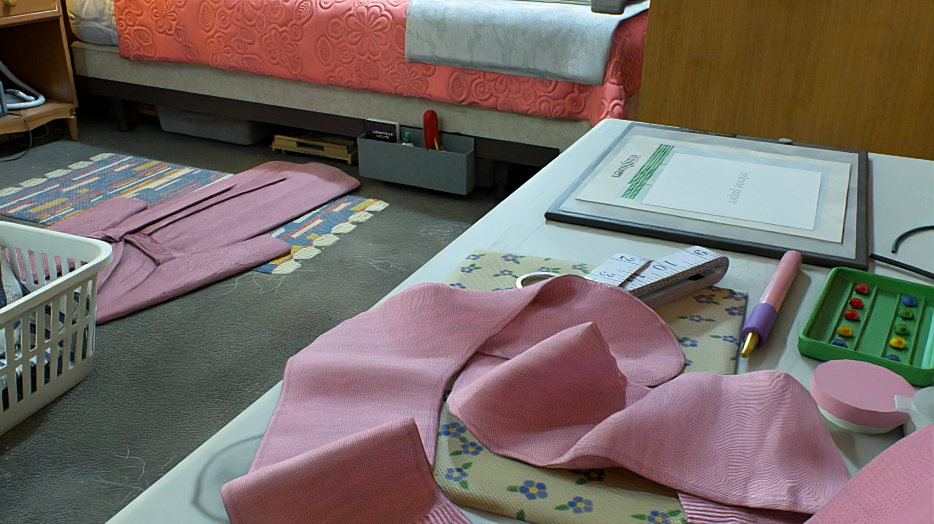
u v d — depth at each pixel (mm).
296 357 392
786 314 457
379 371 378
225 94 2953
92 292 1665
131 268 2142
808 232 541
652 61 2042
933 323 444
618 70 2296
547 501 316
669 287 463
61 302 1649
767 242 529
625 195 596
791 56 1909
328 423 352
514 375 347
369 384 373
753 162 669
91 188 2701
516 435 348
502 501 315
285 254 2267
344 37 2635
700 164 661
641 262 463
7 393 1605
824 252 517
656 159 671
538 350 352
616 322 421
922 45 1796
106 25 3044
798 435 330
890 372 379
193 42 2886
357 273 2192
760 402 343
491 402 346
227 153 3067
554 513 310
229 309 2002
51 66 3091
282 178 2688
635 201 585
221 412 1629
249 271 2190
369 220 2520
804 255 515
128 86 3120
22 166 2889
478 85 2496
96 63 3152
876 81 1857
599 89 2321
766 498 309
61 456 1501
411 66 2569
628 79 2450
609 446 322
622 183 618
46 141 3146
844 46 1858
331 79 2705
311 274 2181
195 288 2077
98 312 1934
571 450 325
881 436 360
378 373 377
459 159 2579
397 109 2686
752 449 328
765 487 314
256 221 2432
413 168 2663
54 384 1636
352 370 378
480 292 426
